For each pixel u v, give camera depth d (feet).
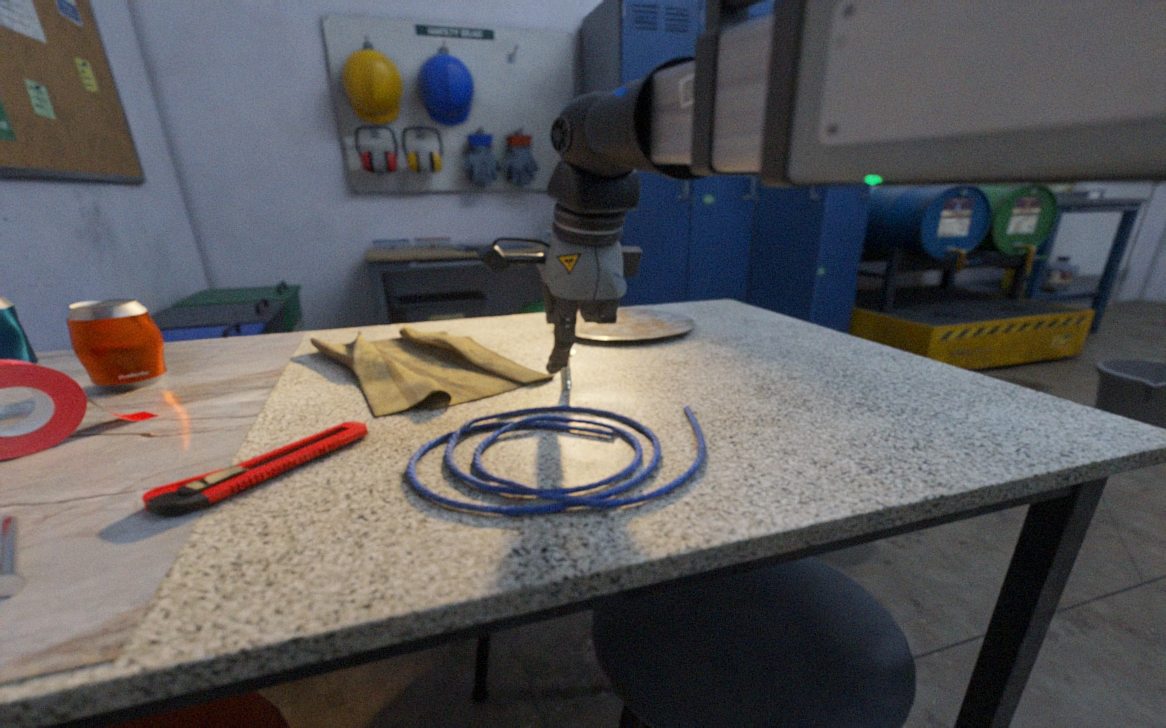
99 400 1.913
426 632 0.949
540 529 1.150
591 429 1.589
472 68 7.459
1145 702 3.062
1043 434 1.557
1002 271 11.964
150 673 0.821
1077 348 9.022
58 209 4.318
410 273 8.233
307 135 7.221
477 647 3.055
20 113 3.944
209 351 2.505
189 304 5.793
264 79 6.874
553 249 1.575
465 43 7.331
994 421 1.648
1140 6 0.460
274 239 7.533
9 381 1.449
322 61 6.988
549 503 1.246
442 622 0.952
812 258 7.602
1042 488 1.371
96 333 1.903
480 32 7.336
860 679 1.706
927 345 7.992
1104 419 1.652
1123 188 12.198
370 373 2.086
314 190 7.469
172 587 0.994
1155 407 5.727
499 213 8.315
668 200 7.476
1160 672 3.249
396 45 7.106
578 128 1.322
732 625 1.931
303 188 7.422
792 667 1.755
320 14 6.813
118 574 1.024
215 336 4.429
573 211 1.487
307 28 6.823
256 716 1.624
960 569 4.149
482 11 7.321
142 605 0.945
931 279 11.423
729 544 1.101
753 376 2.077
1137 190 12.356
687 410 1.722
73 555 1.081
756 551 1.132
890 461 1.416
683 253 7.828
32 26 4.249
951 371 2.102
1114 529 4.605
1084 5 0.488
